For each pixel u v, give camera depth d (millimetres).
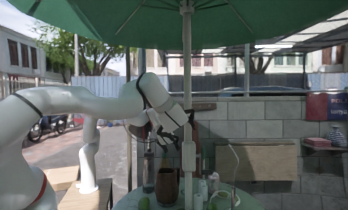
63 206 1138
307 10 1059
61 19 1076
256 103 2122
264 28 1334
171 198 997
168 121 697
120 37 1481
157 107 646
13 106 463
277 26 1251
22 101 468
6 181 541
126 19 1336
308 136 2129
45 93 525
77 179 3006
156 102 632
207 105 2112
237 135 2138
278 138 2139
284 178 2039
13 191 549
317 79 8349
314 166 2139
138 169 2166
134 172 3325
